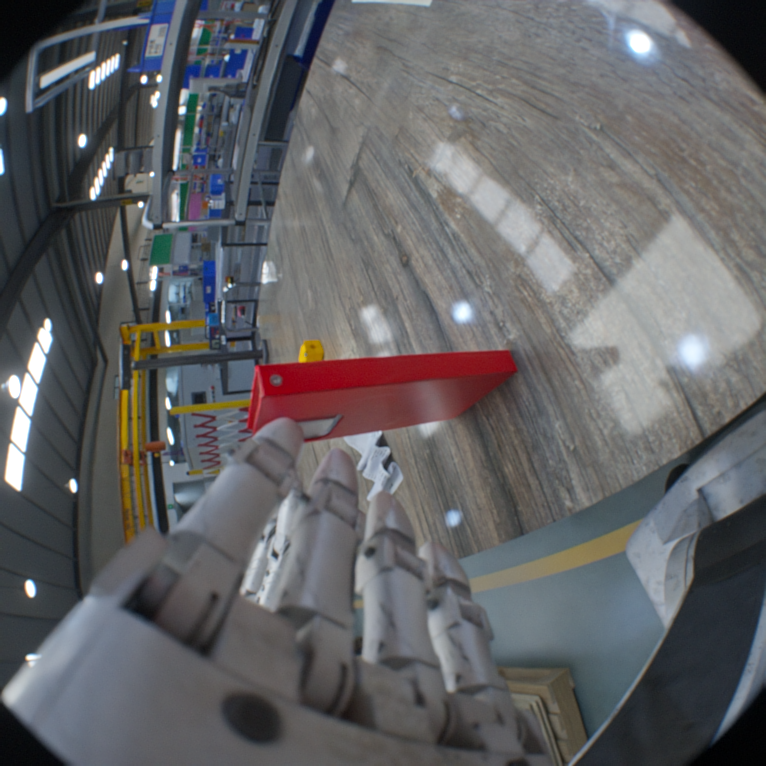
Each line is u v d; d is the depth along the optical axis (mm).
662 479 748
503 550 1329
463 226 257
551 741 806
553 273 193
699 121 86
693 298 119
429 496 338
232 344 9783
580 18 111
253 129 972
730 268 98
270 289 915
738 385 103
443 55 230
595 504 951
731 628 137
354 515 86
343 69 412
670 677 149
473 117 222
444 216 275
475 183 237
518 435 234
